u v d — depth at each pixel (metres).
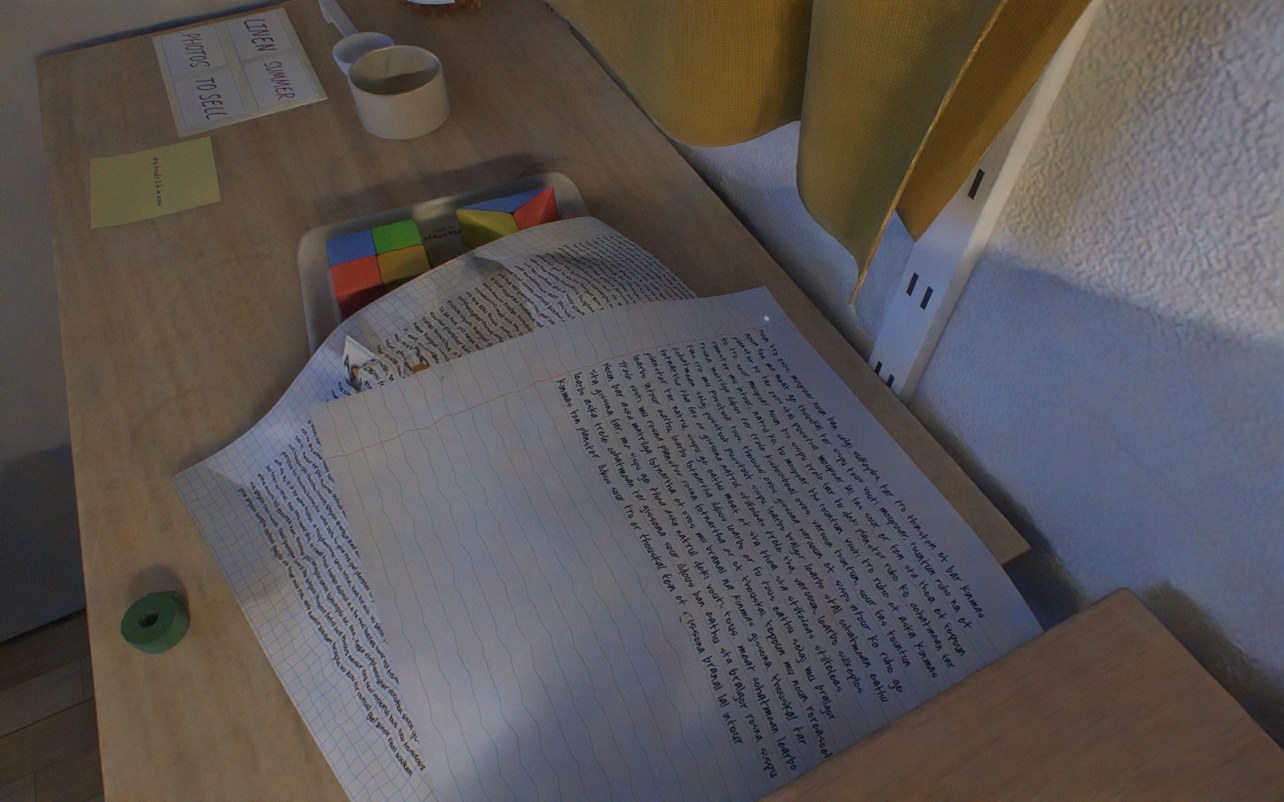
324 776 0.298
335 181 0.513
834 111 0.264
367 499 0.336
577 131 0.544
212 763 0.301
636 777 0.287
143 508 0.368
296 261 0.468
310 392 0.373
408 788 0.288
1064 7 0.202
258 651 0.327
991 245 0.326
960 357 0.369
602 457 0.353
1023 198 0.303
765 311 0.435
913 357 0.382
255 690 0.317
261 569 0.348
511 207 0.442
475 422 0.356
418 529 0.333
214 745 0.305
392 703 0.302
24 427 0.890
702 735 0.295
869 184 0.271
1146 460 0.296
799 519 0.357
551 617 0.304
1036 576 0.378
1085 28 0.253
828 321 0.436
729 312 0.427
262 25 0.629
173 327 0.437
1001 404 0.356
